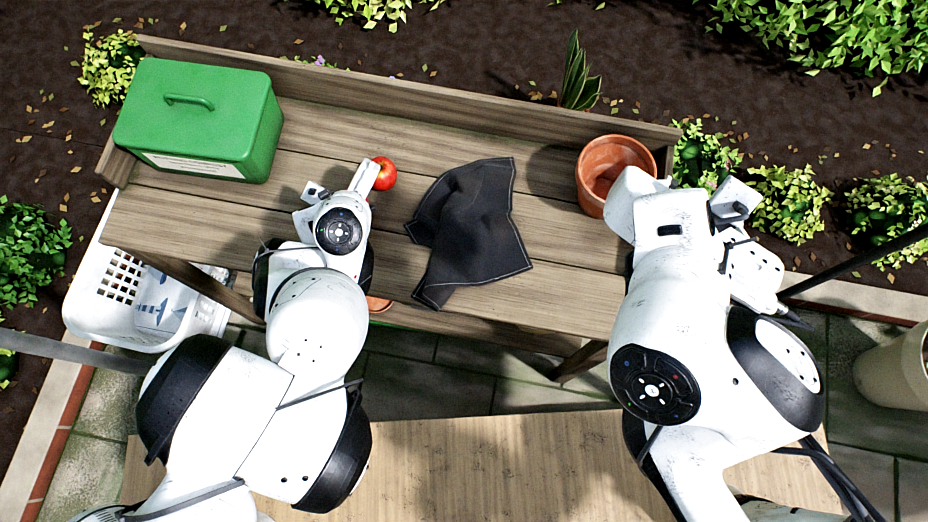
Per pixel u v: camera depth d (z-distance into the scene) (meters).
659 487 0.499
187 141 1.031
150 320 1.905
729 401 0.408
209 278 1.479
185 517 0.452
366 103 1.173
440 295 1.075
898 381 1.657
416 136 1.192
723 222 0.496
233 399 0.472
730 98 2.151
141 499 0.970
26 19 2.215
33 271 1.835
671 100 2.145
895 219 1.854
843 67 2.200
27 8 2.230
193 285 1.422
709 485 0.491
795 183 1.879
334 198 0.845
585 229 1.134
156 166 1.127
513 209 1.145
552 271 1.107
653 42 2.223
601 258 1.116
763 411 0.415
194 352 0.477
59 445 1.766
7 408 1.773
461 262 1.088
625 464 0.998
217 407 0.466
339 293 0.584
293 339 0.531
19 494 1.679
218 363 0.482
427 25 2.232
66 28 2.205
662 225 0.496
